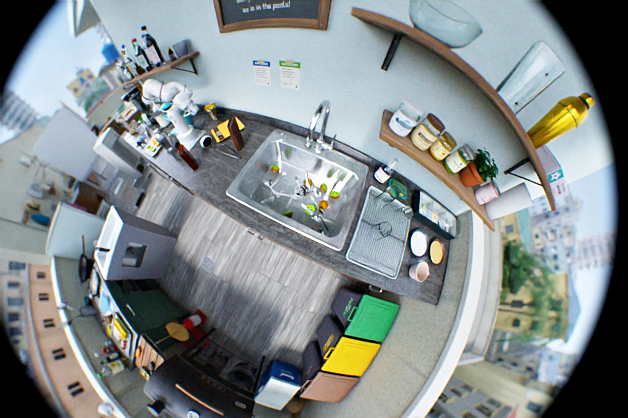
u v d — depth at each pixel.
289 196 0.872
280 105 0.690
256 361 1.012
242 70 0.525
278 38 0.335
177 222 1.477
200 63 0.498
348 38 0.267
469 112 0.230
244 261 1.404
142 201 1.517
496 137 0.197
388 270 0.588
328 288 1.357
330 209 0.859
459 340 0.266
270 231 0.630
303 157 0.831
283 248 1.475
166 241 1.227
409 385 0.284
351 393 0.519
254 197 0.859
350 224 0.654
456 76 0.175
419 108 0.288
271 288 1.332
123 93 2.225
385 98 0.417
